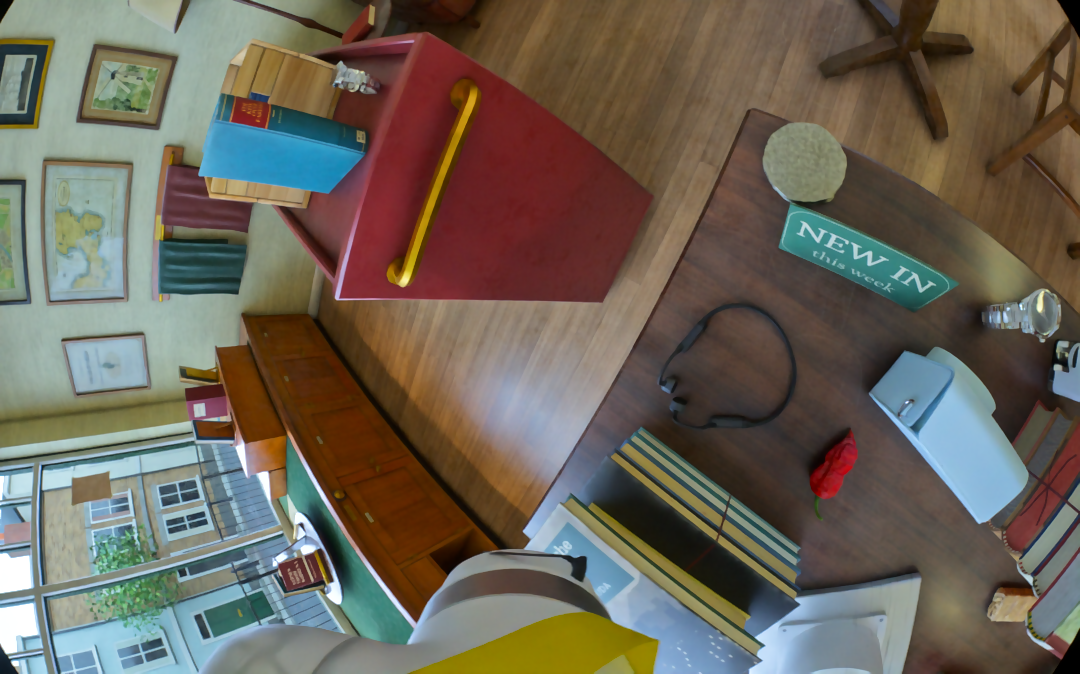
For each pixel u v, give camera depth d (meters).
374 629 1.257
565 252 0.812
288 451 1.568
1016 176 0.414
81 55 0.570
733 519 0.300
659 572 0.252
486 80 0.429
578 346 1.302
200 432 1.327
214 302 1.891
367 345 2.134
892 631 0.204
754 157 0.307
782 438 0.310
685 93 1.003
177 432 1.778
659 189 1.093
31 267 0.781
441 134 0.434
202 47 1.076
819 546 0.280
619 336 1.210
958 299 0.200
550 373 1.377
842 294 0.271
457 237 0.558
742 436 0.334
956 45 0.413
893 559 0.228
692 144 1.015
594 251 0.909
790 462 0.304
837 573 0.265
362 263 0.454
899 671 0.184
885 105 0.645
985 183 0.492
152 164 1.201
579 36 1.195
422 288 0.560
